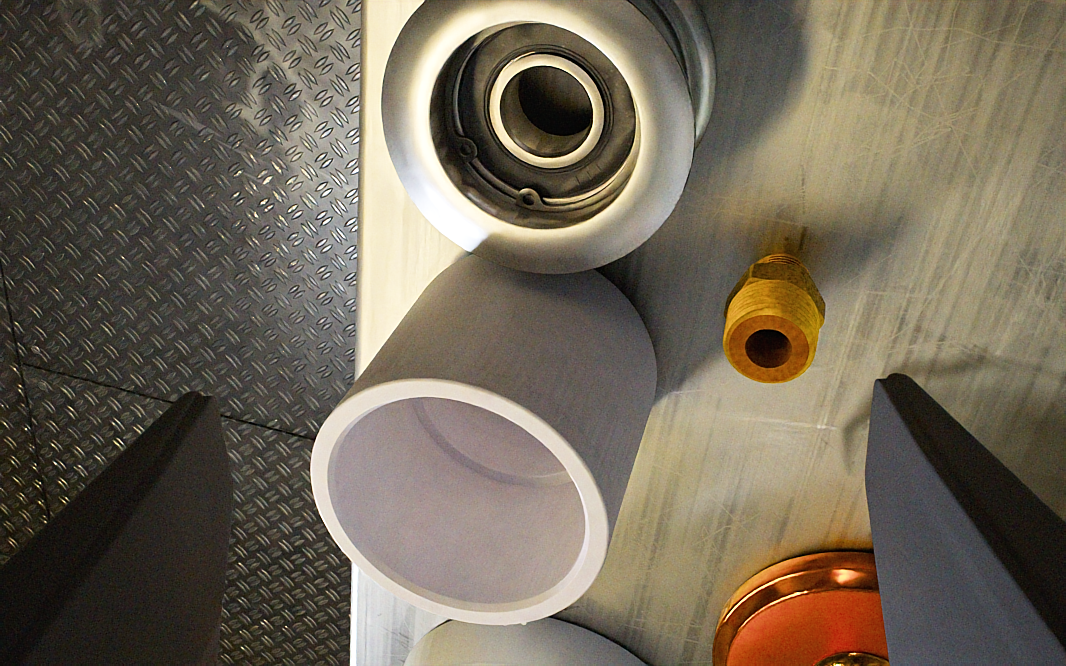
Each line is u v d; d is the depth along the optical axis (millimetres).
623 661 353
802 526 312
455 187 242
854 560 307
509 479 299
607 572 342
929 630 85
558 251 244
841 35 239
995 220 251
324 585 1759
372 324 316
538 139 252
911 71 239
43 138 1445
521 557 272
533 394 229
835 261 267
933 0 231
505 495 295
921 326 270
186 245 1473
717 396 297
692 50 245
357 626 389
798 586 310
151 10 1301
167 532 88
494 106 242
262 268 1458
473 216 245
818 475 301
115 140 1415
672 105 219
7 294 1622
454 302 258
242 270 1469
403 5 263
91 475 1775
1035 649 67
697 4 244
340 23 1244
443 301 261
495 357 235
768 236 269
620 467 246
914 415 89
